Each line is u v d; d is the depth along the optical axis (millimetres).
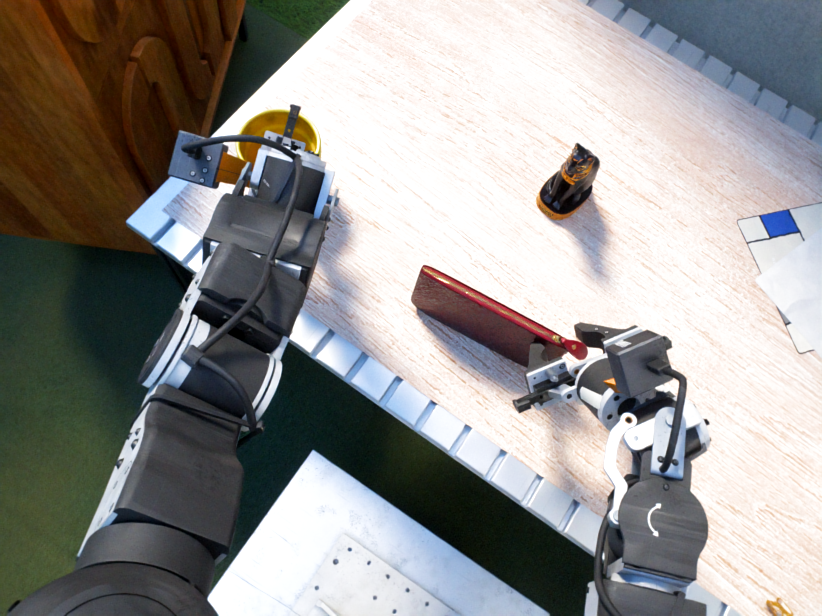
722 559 735
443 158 890
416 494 1443
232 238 493
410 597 925
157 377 407
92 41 885
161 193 827
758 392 815
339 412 1491
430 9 986
